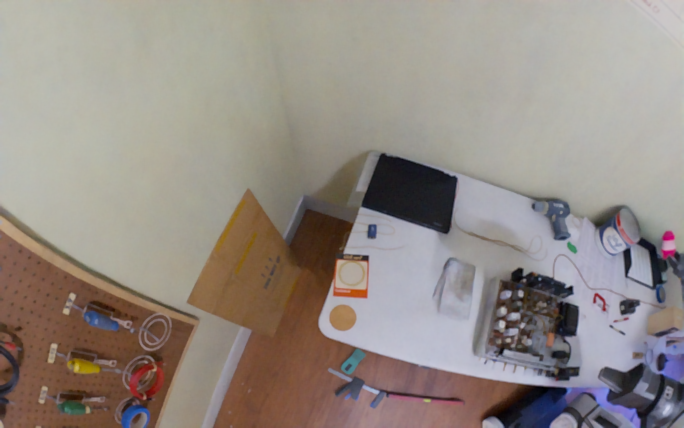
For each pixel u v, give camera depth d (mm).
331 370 1326
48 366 264
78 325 368
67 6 192
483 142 930
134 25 353
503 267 872
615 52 420
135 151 489
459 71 738
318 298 1547
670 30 229
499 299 749
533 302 743
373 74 864
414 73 806
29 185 246
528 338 684
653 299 725
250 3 655
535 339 658
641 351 613
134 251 552
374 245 922
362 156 1248
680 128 403
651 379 173
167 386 715
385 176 1031
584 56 494
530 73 633
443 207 966
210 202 837
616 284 797
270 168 1196
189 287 820
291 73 964
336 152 1285
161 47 448
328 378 1315
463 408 1194
